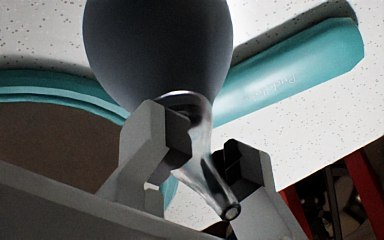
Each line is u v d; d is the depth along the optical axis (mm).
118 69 201
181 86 193
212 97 202
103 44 205
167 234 131
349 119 357
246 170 179
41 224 111
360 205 2043
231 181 179
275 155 369
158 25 197
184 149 166
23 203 111
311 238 563
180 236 133
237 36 287
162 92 192
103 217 122
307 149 371
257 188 180
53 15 255
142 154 153
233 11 274
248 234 183
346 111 350
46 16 255
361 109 351
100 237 118
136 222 127
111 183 144
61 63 277
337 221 1574
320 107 342
